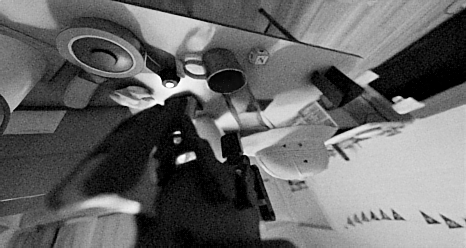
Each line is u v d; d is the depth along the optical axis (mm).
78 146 331
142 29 262
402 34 1252
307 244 2856
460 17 1118
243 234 79
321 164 386
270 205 129
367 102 1953
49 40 250
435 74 1227
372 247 1936
